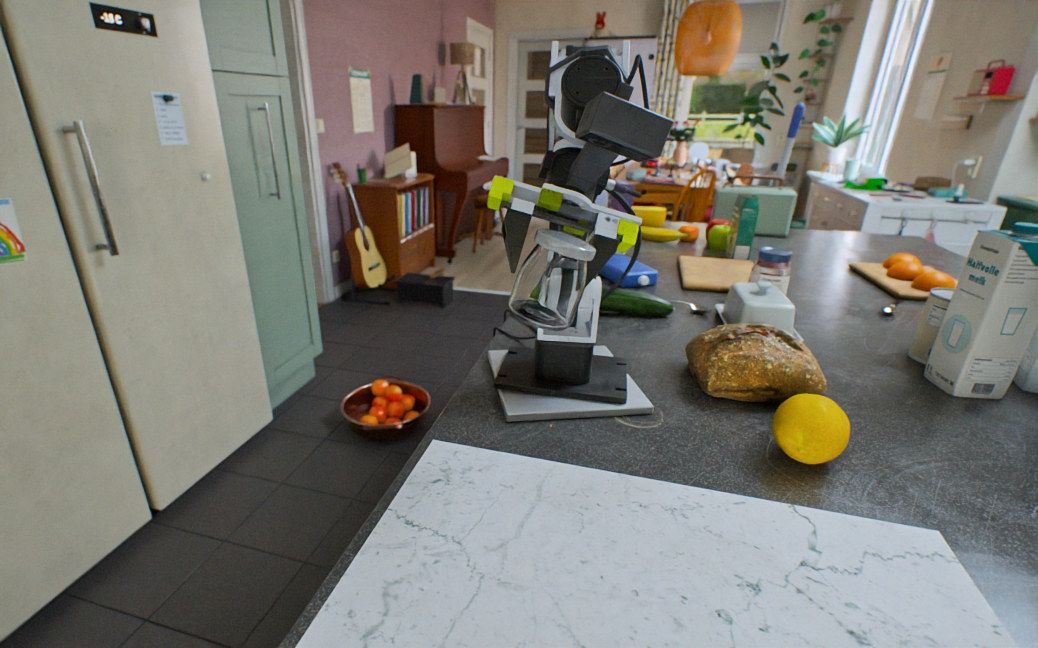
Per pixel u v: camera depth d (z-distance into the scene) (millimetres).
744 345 713
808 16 5578
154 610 1461
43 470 1376
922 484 566
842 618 416
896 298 1130
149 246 1599
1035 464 599
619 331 956
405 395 2410
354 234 3662
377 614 417
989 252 690
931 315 819
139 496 1671
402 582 446
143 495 1685
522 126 7308
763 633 403
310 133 3348
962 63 3380
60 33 1292
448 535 495
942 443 636
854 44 5289
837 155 5167
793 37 5995
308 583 1546
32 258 1291
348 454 2125
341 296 3922
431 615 417
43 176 1293
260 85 2024
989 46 3126
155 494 1737
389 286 4063
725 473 582
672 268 1339
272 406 2433
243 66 1930
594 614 418
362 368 2832
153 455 1703
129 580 1554
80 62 1345
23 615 1371
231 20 1860
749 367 697
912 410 707
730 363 705
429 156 4411
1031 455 615
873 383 776
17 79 1272
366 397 2442
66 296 1380
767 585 444
